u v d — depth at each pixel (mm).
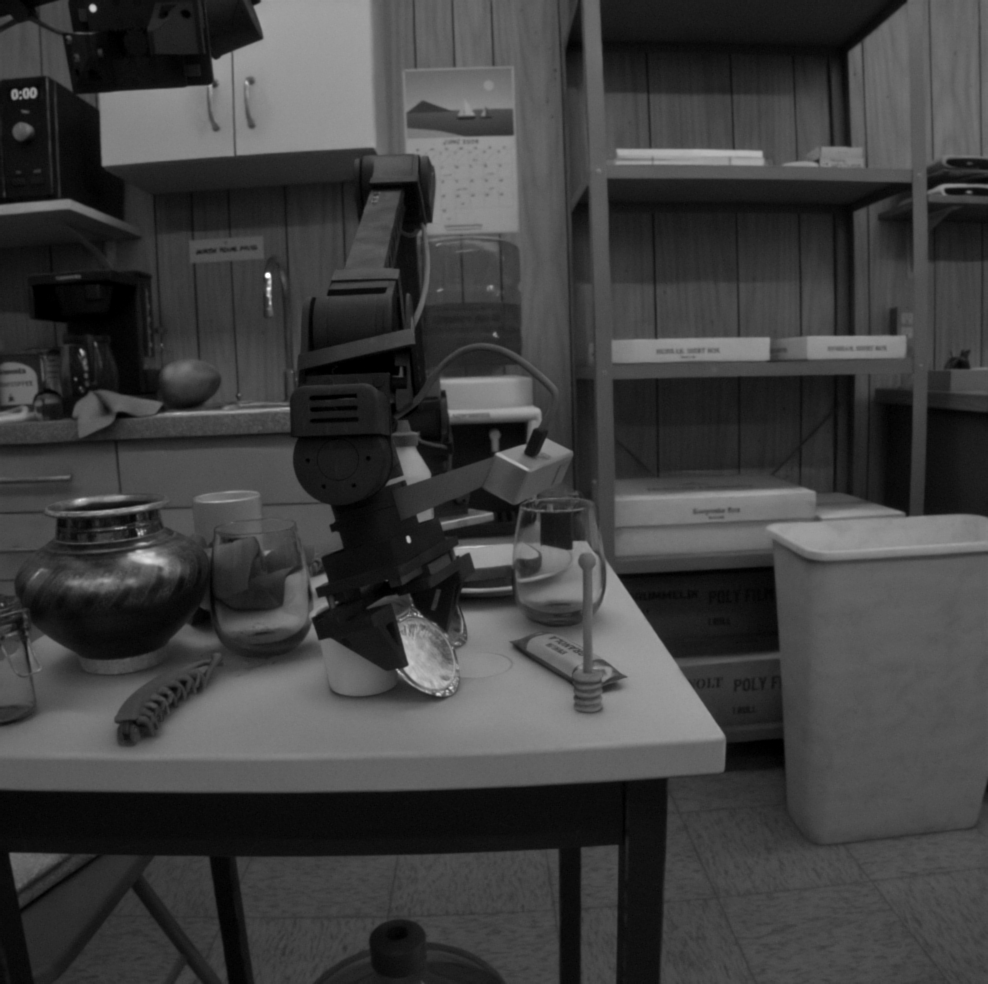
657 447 2154
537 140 2039
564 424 2138
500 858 1562
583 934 1319
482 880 1489
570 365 2118
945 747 1491
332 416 487
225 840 533
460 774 491
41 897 772
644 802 529
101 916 758
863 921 1292
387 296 555
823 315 2114
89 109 1812
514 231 2066
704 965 1222
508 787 531
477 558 872
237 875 1081
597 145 1646
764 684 1841
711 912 1355
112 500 680
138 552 606
